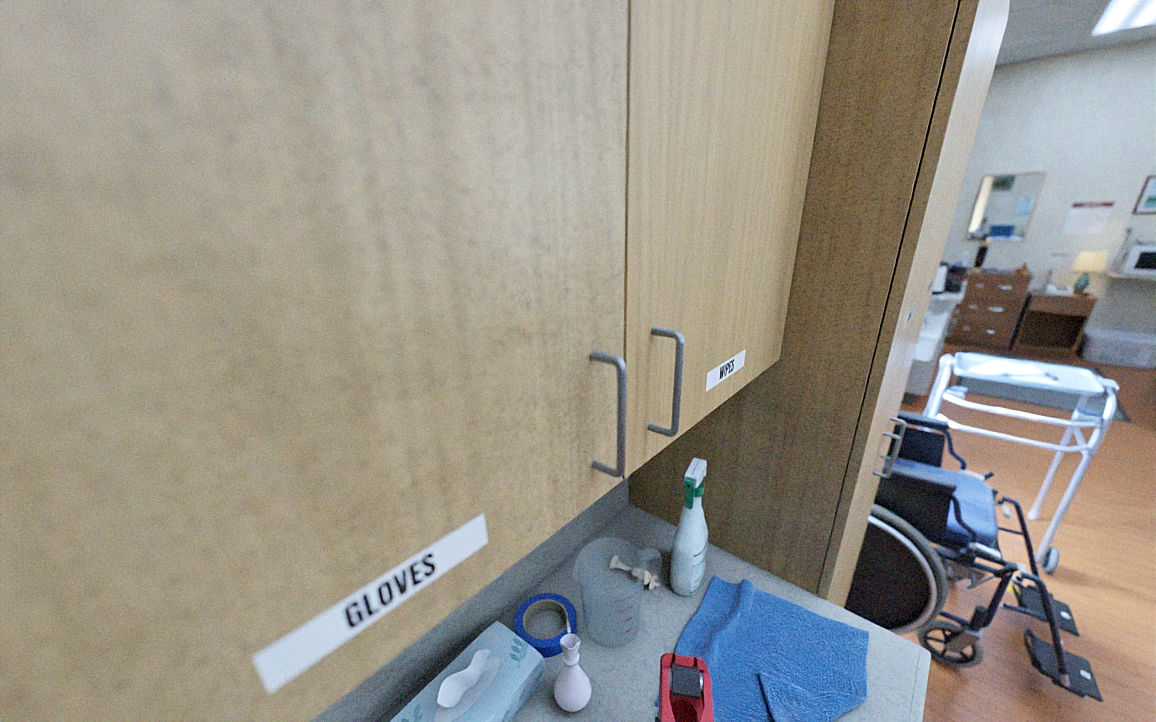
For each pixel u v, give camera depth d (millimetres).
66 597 151
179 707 184
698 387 514
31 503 140
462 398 259
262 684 208
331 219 185
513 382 287
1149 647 1632
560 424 334
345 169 185
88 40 127
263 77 158
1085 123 4199
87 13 126
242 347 172
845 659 714
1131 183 4126
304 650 220
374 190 195
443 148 215
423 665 705
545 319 296
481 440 277
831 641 744
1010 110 4490
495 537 308
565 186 282
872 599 1622
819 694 655
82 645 157
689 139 378
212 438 171
